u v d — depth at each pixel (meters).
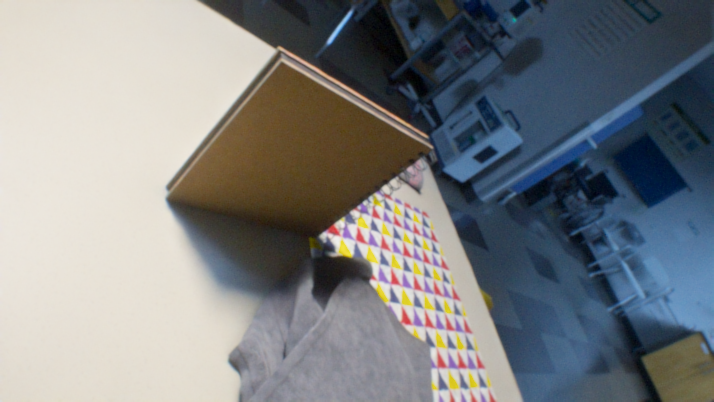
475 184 3.424
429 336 0.577
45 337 0.258
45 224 0.299
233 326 0.371
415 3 4.814
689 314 4.905
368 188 0.455
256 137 0.356
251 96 0.320
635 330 5.303
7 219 0.279
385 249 0.623
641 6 2.864
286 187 0.421
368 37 4.089
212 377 0.330
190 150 0.455
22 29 0.373
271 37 2.521
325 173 0.417
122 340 0.295
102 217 0.338
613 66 2.898
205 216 0.419
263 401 0.328
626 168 6.010
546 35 3.397
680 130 5.671
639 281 5.471
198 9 0.632
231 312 0.378
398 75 3.772
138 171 0.390
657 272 5.227
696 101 5.615
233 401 0.330
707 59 4.594
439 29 4.369
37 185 0.310
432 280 0.673
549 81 3.244
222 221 0.432
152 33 0.519
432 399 0.463
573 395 2.796
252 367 0.344
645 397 4.274
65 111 0.365
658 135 5.880
